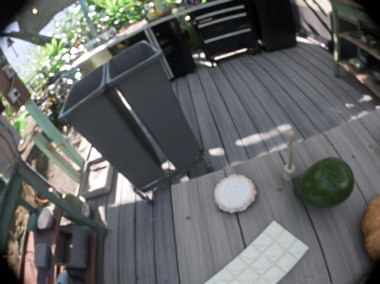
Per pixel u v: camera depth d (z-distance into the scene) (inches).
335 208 9.56
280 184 12.30
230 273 9.42
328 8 59.55
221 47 86.96
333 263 7.42
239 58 93.98
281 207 11.23
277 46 85.85
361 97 50.41
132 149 40.32
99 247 48.06
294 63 76.30
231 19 76.89
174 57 88.57
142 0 74.81
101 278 40.72
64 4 76.53
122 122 36.08
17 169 28.19
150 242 45.31
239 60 92.39
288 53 83.87
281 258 8.88
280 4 69.23
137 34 77.53
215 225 12.04
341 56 69.28
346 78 59.07
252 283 8.53
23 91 48.54
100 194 61.79
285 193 11.74
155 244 44.54
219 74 88.40
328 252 8.03
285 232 9.83
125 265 42.30
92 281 35.65
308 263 8.18
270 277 8.29
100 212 57.09
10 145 38.58
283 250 9.16
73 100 38.57
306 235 9.37
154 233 46.80
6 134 38.91
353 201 9.19
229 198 12.37
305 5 76.23
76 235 40.74
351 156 11.17
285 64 77.77
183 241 11.95
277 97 64.98
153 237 46.21
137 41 79.97
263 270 8.80
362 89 52.37
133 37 78.21
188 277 10.11
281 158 13.91
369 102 47.61
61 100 143.80
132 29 80.08
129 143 39.16
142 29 73.32
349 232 8.11
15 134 42.84
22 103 47.70
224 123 65.13
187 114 75.24
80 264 36.79
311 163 12.33
